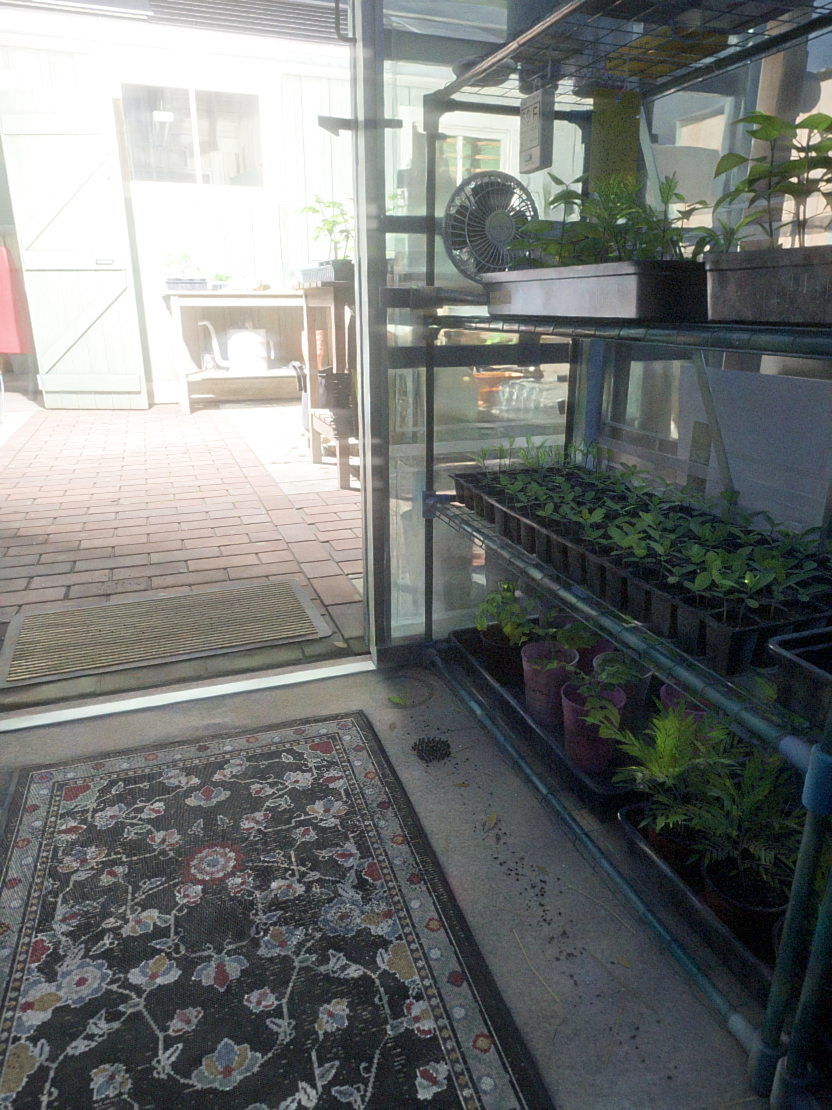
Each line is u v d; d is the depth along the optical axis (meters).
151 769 1.184
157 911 0.910
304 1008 0.784
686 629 0.760
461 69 1.101
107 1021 0.770
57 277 4.937
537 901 0.931
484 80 1.115
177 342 4.851
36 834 1.037
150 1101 0.693
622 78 1.143
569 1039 0.757
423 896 0.928
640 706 1.163
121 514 2.647
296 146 5.298
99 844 1.022
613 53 1.056
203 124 7.992
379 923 0.892
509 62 1.093
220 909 0.913
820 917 0.607
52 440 4.084
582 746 1.075
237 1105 0.689
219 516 2.617
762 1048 0.683
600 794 0.960
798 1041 0.646
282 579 2.009
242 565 2.132
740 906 0.748
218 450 3.798
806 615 0.727
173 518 2.584
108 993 0.801
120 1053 0.737
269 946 0.860
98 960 0.842
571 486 1.278
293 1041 0.749
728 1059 0.736
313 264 5.260
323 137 5.339
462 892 0.945
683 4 0.832
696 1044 0.751
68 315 5.015
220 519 2.585
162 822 1.066
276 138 5.231
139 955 0.848
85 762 1.198
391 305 1.233
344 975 0.823
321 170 5.401
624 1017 0.780
